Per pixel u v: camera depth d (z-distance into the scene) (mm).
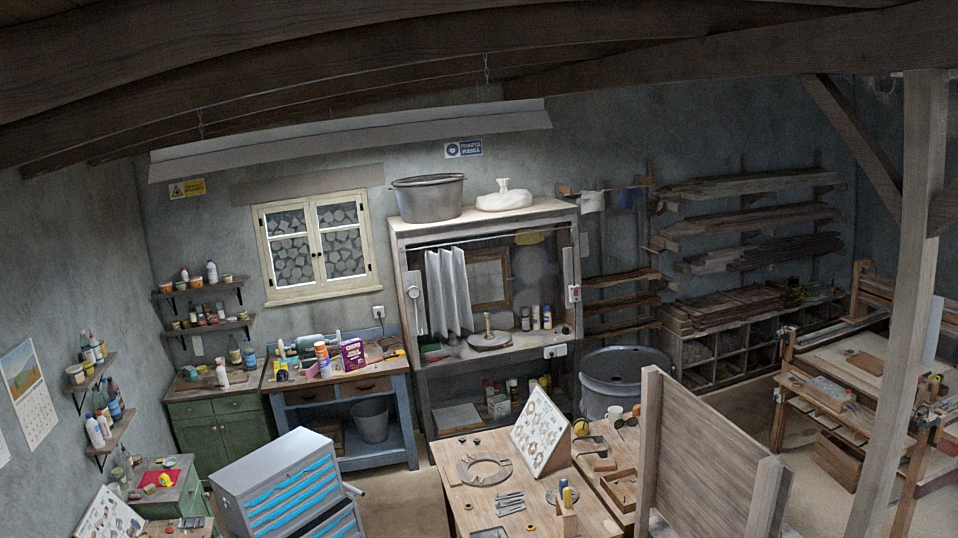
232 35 769
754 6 1869
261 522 2346
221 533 3472
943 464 2511
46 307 2253
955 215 1033
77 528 1994
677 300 4980
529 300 4579
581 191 4374
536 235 4207
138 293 3632
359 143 1619
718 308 4705
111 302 3114
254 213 4122
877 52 1135
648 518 2131
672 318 4722
